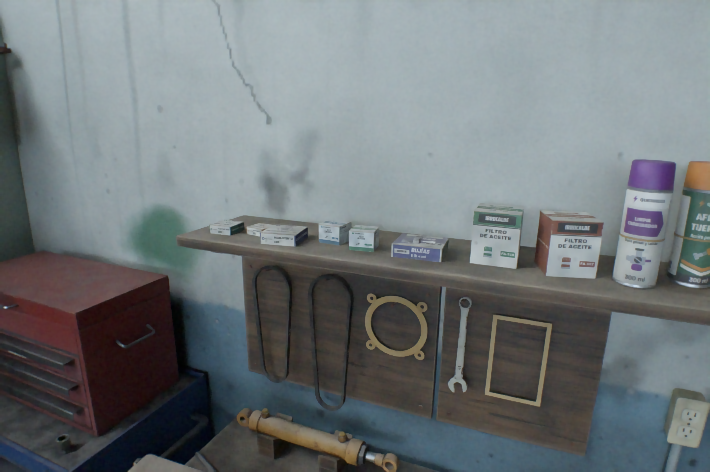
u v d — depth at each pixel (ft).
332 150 3.480
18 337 3.754
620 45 2.591
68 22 4.272
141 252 4.581
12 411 3.883
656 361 2.907
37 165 4.947
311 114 3.479
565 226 2.386
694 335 2.782
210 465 3.600
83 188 4.717
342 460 3.607
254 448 3.886
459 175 3.144
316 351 3.817
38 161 4.924
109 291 3.754
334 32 3.257
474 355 3.331
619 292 2.233
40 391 3.781
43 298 3.574
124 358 3.793
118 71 4.154
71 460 3.344
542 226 2.586
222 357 4.466
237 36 3.575
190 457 4.423
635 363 2.963
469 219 3.187
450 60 2.990
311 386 4.009
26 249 5.240
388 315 3.537
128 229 4.580
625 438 3.099
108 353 3.636
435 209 3.268
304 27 3.338
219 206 4.040
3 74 4.775
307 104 3.473
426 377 3.532
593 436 3.187
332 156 3.491
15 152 5.000
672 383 2.897
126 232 4.602
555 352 3.089
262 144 3.714
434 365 3.482
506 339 3.206
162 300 4.137
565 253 2.423
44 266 4.353
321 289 3.727
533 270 2.560
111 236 4.710
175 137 4.060
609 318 2.899
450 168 3.157
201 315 4.445
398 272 2.597
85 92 4.388
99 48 4.185
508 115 2.928
